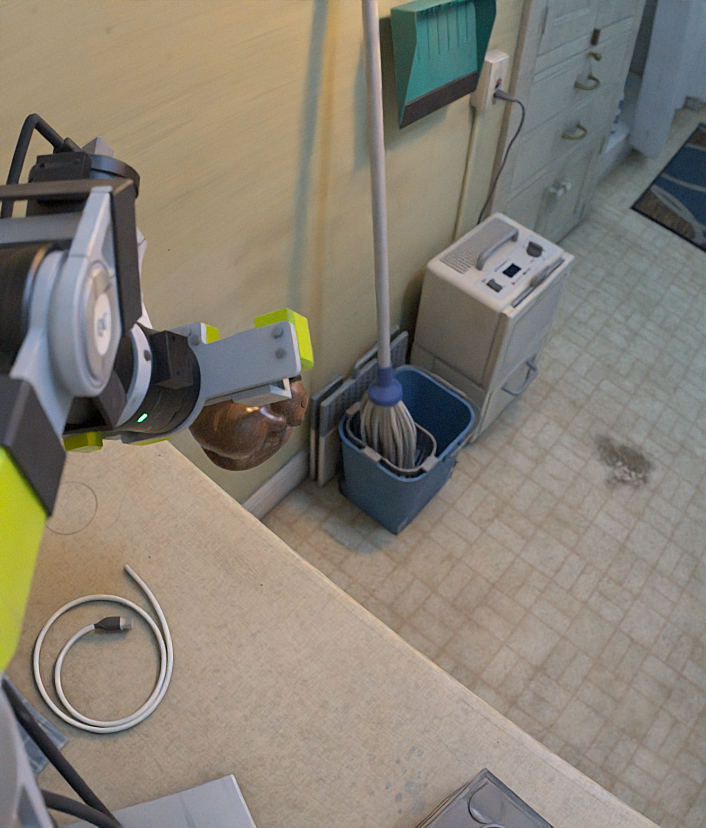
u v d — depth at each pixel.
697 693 1.414
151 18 0.676
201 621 0.569
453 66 1.122
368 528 1.669
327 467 1.680
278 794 0.485
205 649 0.554
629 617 1.538
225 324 1.146
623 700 1.413
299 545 1.635
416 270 1.607
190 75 0.776
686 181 2.702
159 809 0.456
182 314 1.042
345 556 1.623
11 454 0.171
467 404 1.575
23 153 0.326
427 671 0.550
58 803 0.216
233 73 0.828
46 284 0.206
